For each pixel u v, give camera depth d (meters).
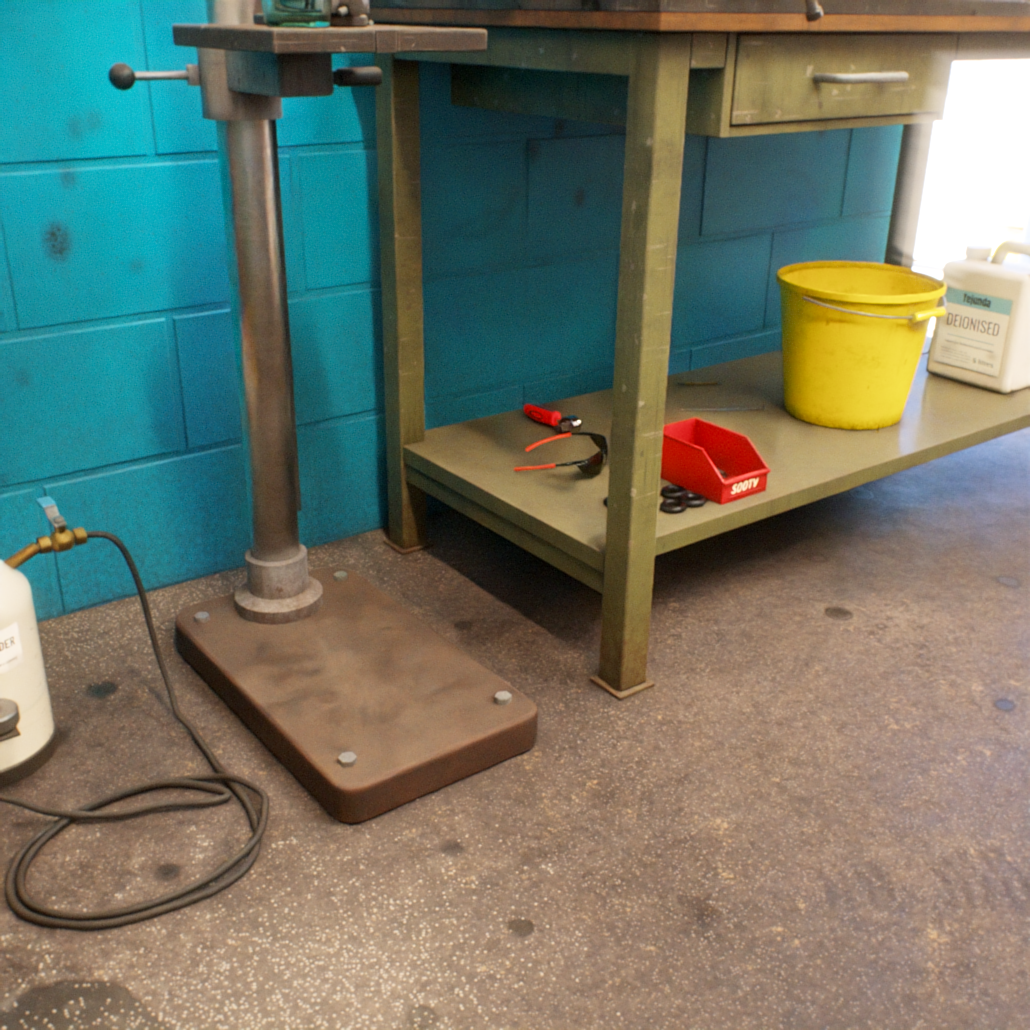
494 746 1.449
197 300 1.769
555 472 1.852
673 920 1.221
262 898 1.243
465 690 1.525
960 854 1.323
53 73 1.543
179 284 1.743
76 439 1.726
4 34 1.493
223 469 1.890
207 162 1.707
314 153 1.807
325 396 1.960
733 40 1.341
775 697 1.621
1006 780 1.452
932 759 1.491
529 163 2.055
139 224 1.678
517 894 1.254
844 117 1.498
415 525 2.028
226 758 1.473
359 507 2.080
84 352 1.691
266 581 1.676
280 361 1.571
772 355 2.498
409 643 1.636
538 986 1.136
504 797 1.408
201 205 1.723
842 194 2.601
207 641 1.634
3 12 1.484
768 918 1.226
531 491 1.778
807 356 2.032
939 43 1.562
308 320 1.894
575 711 1.582
